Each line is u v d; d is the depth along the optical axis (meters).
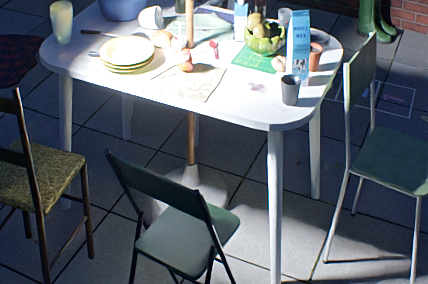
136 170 2.280
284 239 3.262
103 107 4.230
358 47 4.933
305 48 2.768
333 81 4.515
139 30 3.271
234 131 4.021
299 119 2.635
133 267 2.555
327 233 3.301
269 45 2.967
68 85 3.151
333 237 3.273
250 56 3.047
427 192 2.731
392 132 3.093
